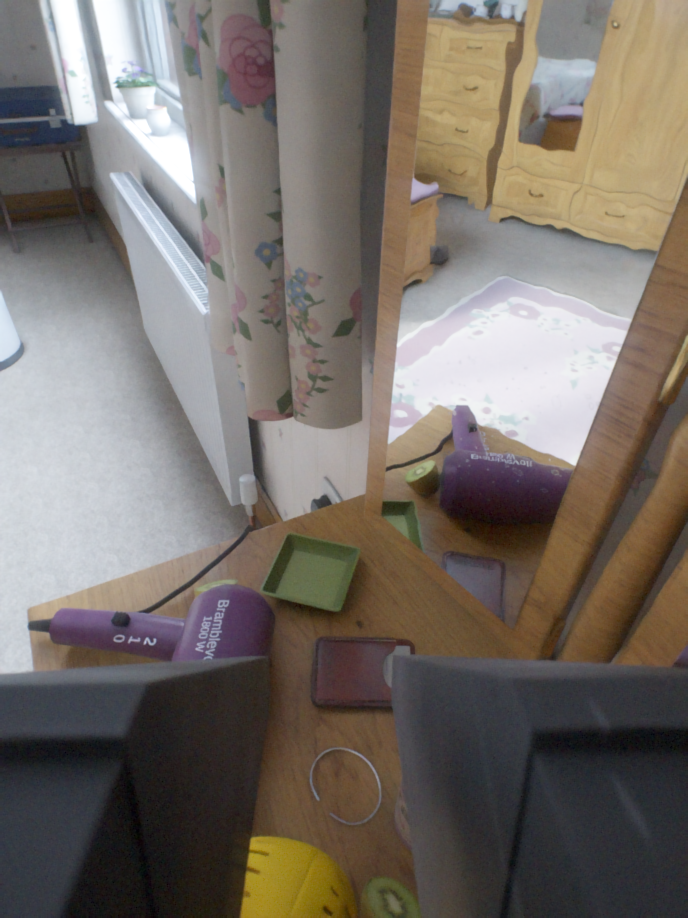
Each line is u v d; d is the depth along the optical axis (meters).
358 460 0.923
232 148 0.549
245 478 1.468
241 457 1.470
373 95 0.600
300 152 0.526
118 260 3.085
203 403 1.504
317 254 0.585
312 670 0.541
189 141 0.784
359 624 0.587
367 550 0.660
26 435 1.968
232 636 0.481
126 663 0.547
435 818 0.076
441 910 0.072
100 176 3.005
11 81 3.089
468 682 0.058
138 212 1.620
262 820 0.452
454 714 0.065
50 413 2.064
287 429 1.234
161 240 1.471
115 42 1.904
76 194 3.234
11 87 3.001
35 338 2.451
